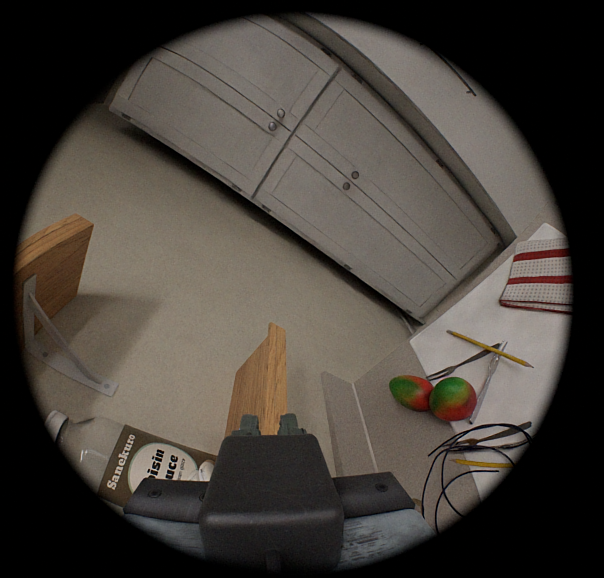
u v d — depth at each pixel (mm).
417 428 437
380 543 54
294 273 1040
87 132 795
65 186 514
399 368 546
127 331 378
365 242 1267
